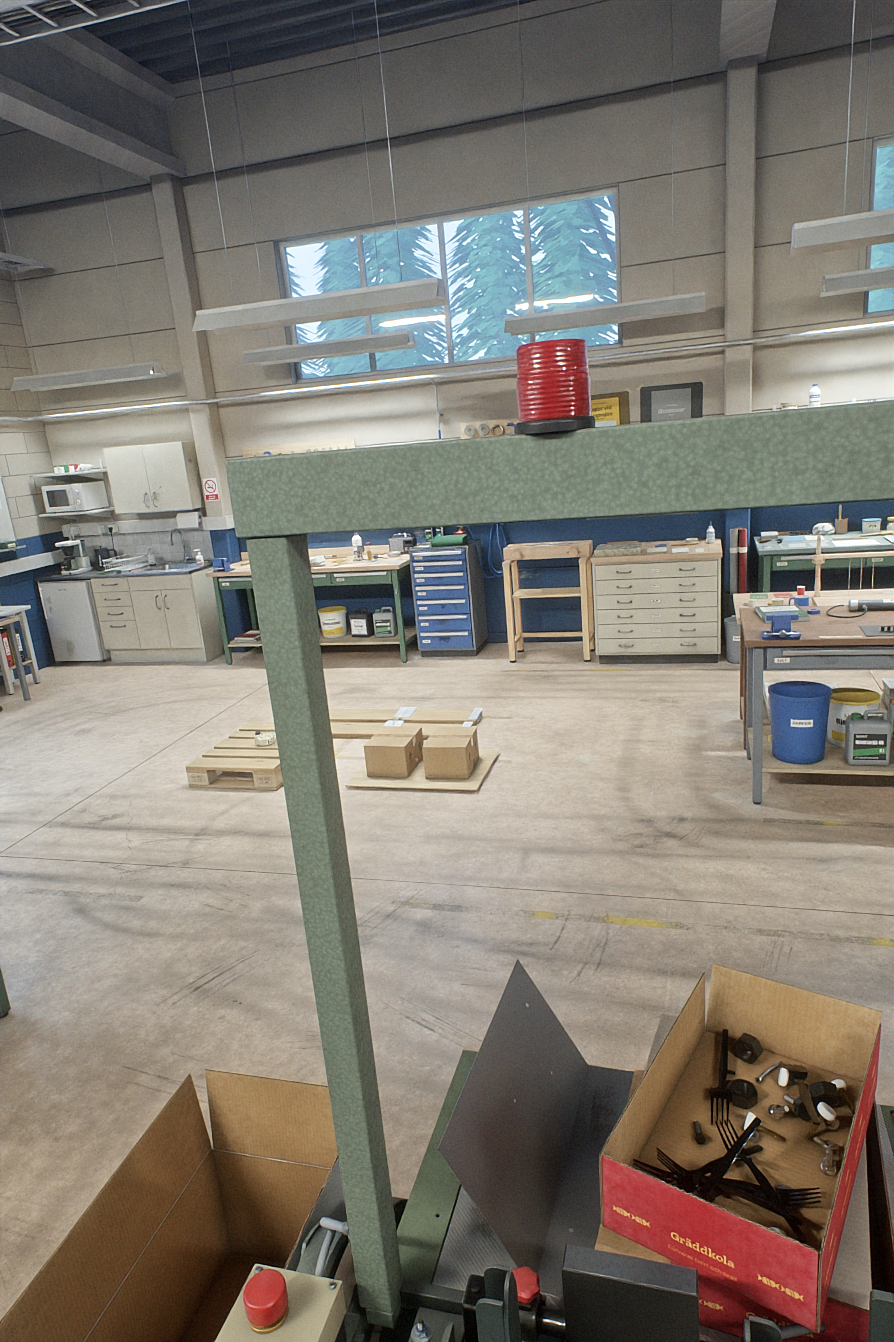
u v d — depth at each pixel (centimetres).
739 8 539.1
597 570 682.1
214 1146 177.7
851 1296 96.7
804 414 67.2
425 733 571.3
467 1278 113.9
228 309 502.9
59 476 869.9
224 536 832.4
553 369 70.9
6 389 828.7
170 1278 164.5
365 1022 101.0
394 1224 110.1
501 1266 90.3
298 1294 105.8
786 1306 94.4
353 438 786.5
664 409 711.3
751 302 655.2
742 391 673.9
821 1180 110.4
